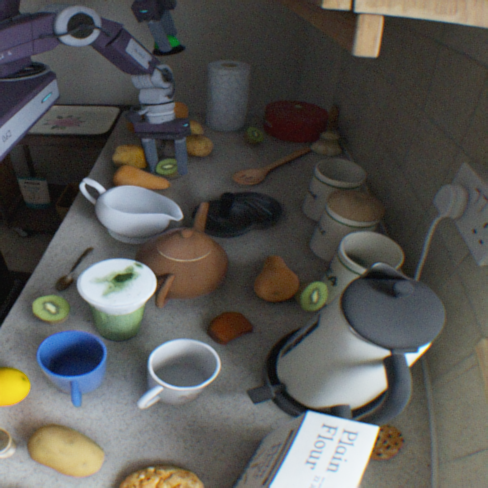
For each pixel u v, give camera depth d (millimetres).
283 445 261
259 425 382
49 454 357
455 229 415
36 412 452
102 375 457
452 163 444
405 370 249
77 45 672
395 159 644
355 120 876
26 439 414
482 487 148
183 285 550
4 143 707
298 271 613
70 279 677
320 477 204
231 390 440
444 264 425
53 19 635
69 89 1907
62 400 467
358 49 208
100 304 461
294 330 488
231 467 335
